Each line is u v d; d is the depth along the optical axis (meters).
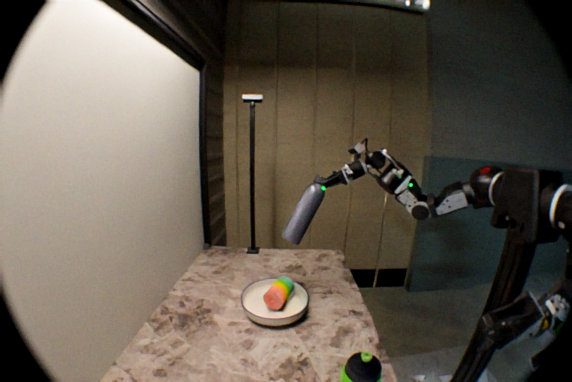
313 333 0.624
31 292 0.262
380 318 1.612
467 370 0.513
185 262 0.936
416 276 1.882
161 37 0.656
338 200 1.880
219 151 1.706
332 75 1.702
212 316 0.677
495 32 1.454
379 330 1.487
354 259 1.972
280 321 0.621
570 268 0.291
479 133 1.635
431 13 1.473
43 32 0.251
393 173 0.700
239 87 1.742
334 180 0.695
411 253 1.936
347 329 0.636
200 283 0.854
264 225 1.941
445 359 0.716
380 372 0.328
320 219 1.915
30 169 0.279
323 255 1.128
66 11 0.286
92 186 0.439
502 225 0.501
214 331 0.614
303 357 0.536
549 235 0.359
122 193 0.548
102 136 0.463
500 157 1.660
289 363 0.517
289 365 0.510
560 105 1.518
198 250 1.085
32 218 0.283
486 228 1.781
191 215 1.008
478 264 1.848
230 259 1.063
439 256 1.841
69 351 0.315
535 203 0.365
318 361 0.523
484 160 1.673
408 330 1.456
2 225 0.221
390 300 1.824
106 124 0.472
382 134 1.771
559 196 0.312
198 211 1.090
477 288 1.844
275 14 1.623
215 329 0.622
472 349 0.514
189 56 0.882
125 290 0.539
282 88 1.734
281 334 0.619
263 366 0.505
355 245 1.948
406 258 1.957
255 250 1.142
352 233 1.928
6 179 0.231
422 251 1.837
